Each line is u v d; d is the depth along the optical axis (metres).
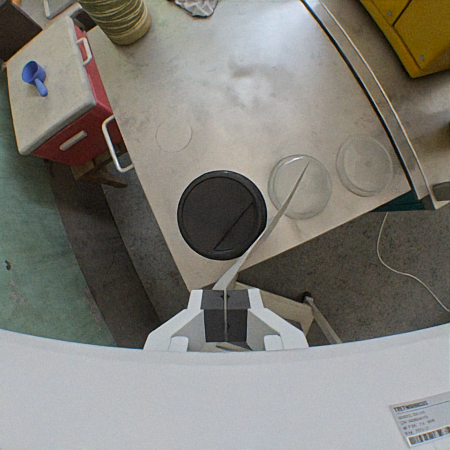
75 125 0.619
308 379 0.050
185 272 0.369
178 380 0.052
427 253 1.111
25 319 0.545
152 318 1.213
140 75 0.365
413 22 0.234
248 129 0.350
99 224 1.124
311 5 0.328
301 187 0.345
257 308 0.093
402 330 1.139
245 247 0.223
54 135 0.613
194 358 0.059
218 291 0.106
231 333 0.098
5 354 0.052
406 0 0.220
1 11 0.457
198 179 0.226
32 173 0.786
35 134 0.578
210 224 0.228
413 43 0.257
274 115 0.345
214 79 0.352
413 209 0.389
